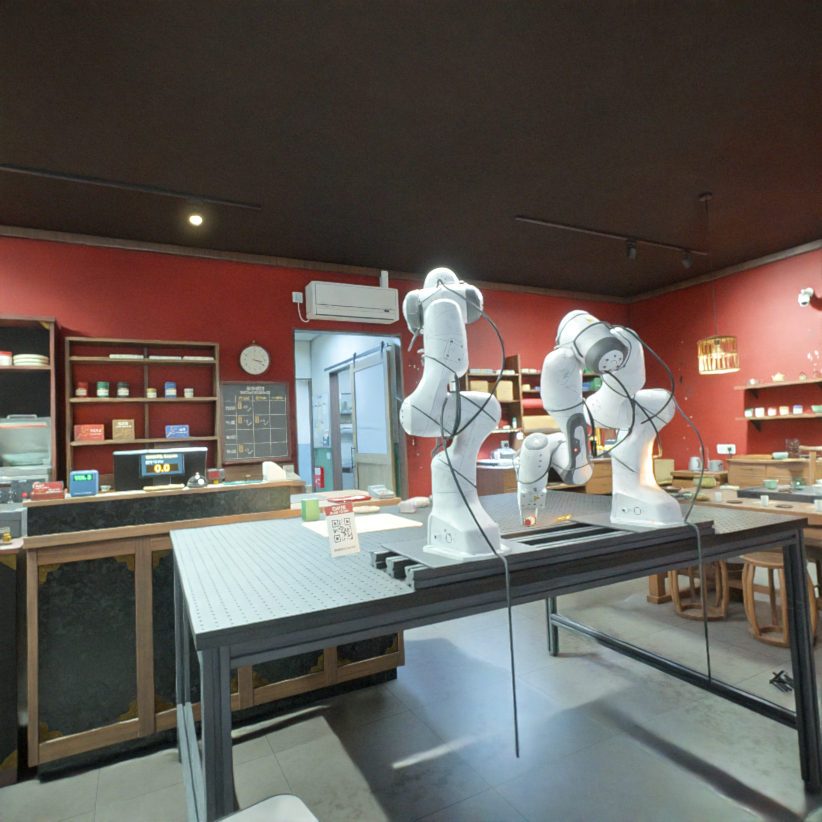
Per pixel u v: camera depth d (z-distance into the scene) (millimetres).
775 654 2715
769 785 1744
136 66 2135
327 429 6754
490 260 4743
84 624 2015
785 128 2807
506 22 1993
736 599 3536
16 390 3549
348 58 2144
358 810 1715
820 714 2148
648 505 1492
